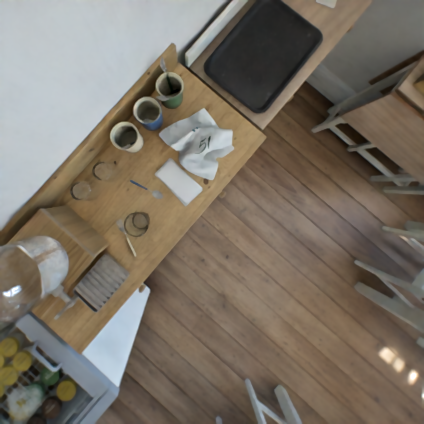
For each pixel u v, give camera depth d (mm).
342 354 1629
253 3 888
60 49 404
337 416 1603
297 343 1633
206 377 1619
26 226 646
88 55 468
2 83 362
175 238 792
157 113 811
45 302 633
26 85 400
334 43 878
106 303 778
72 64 451
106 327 1022
